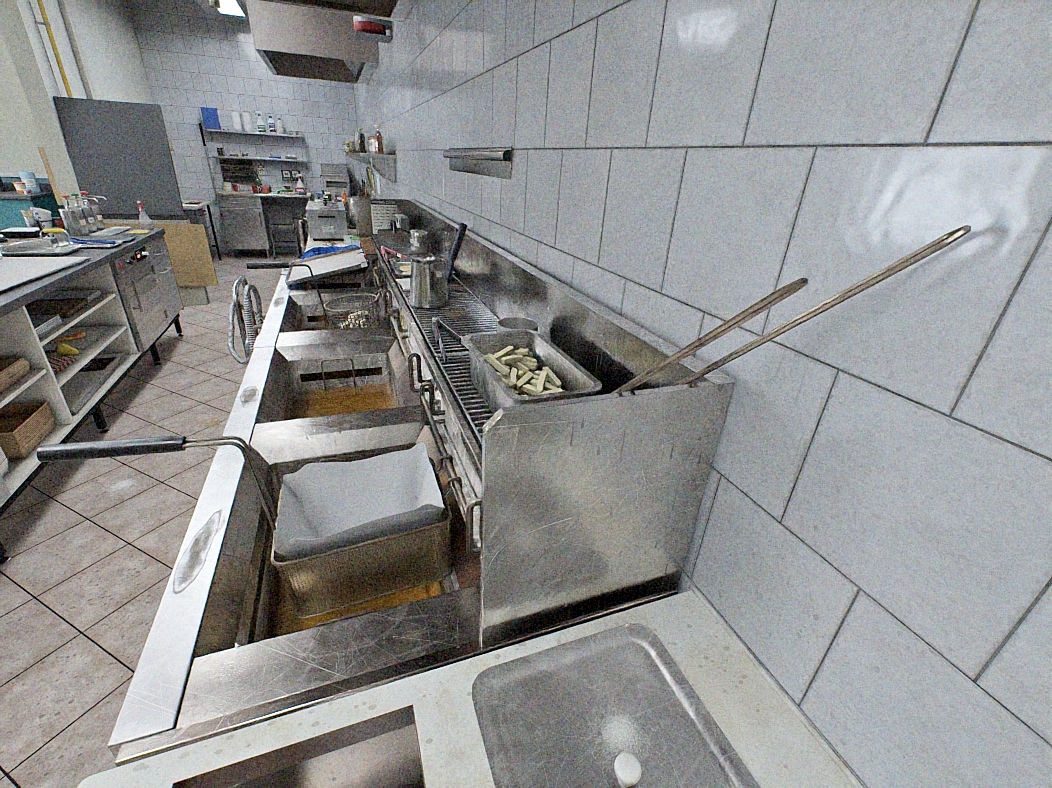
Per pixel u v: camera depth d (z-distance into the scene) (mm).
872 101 420
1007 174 342
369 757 653
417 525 773
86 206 3405
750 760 522
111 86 5016
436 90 1989
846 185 449
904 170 403
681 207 666
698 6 596
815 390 503
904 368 420
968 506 386
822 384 495
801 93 481
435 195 2249
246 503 909
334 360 1645
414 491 921
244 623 732
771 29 505
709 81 593
